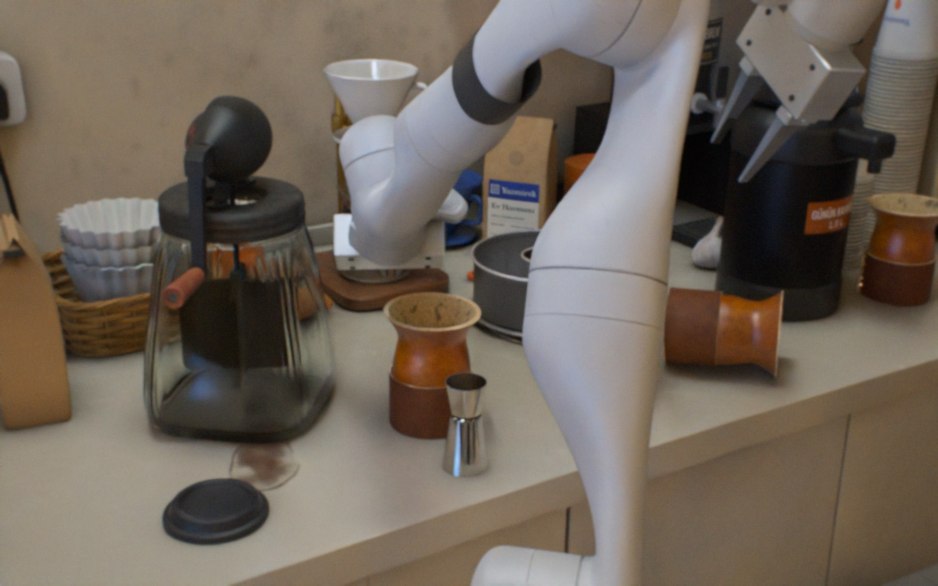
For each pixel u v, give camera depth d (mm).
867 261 1638
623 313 762
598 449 757
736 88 1189
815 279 1550
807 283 1549
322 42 1705
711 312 1382
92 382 1370
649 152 799
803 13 1076
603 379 756
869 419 1484
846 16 1061
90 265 1433
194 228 1146
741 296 1578
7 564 1054
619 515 749
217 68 1637
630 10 786
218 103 1180
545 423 1298
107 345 1424
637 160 796
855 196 1709
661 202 787
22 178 1551
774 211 1518
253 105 1206
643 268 771
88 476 1185
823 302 1568
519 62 844
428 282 1616
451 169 985
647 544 1339
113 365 1410
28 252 1212
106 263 1429
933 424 1560
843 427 1462
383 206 1023
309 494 1158
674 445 1276
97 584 1028
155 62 1591
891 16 1738
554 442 1260
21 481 1176
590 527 1280
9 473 1189
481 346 1478
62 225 1430
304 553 1069
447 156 966
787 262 1537
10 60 1457
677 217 1956
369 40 1743
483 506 1156
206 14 1606
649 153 798
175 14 1585
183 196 1219
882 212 1595
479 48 884
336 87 1520
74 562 1056
